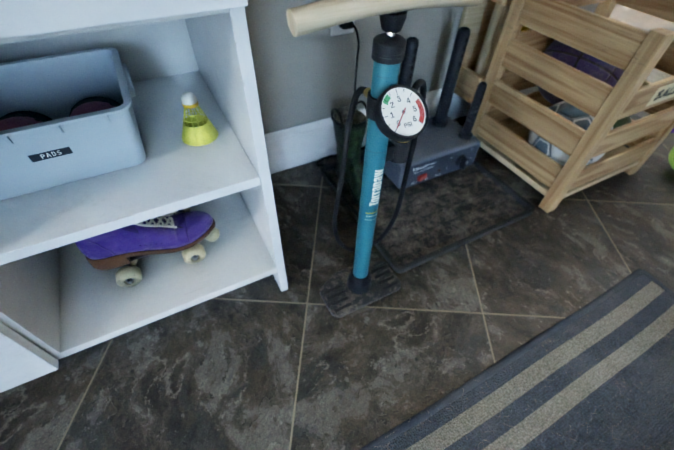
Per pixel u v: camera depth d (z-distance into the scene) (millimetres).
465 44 965
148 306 710
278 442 649
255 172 591
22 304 587
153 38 746
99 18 334
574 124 907
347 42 975
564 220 1041
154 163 600
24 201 534
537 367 748
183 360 743
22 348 567
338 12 373
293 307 831
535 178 1074
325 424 670
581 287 888
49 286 697
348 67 1030
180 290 736
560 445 654
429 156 1047
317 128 1114
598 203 1092
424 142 1091
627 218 1053
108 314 697
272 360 748
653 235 1010
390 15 406
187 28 758
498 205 1068
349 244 960
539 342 785
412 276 897
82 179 569
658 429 676
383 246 931
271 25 852
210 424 665
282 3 830
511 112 1053
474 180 1142
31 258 670
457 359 759
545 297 866
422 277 896
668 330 812
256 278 772
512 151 1097
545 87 935
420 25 1047
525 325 816
